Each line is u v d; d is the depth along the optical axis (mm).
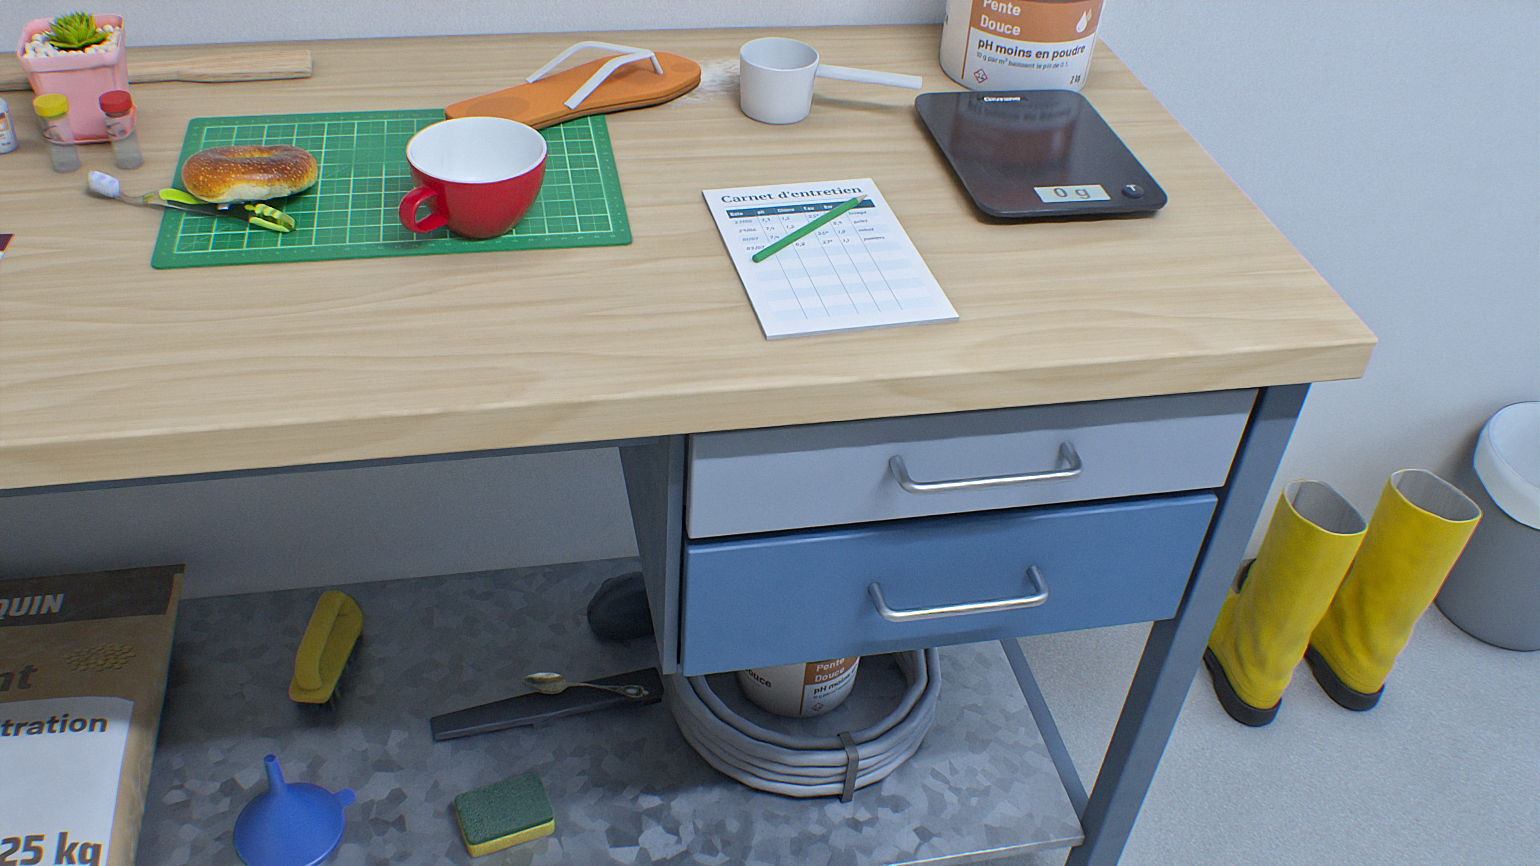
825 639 1171
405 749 1554
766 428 1008
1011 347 1005
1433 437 2072
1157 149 1267
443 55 1321
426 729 1578
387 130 1192
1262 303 1075
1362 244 1792
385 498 1727
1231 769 1842
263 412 893
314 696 1559
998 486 1038
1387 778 1845
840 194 1153
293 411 896
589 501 1801
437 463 1709
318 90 1249
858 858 1484
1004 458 1076
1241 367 1035
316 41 1329
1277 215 1732
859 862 1480
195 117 1196
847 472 1051
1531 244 1856
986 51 1302
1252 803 1801
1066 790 1593
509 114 1193
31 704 1409
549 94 1231
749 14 1417
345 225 1069
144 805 1423
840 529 1102
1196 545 1194
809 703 1609
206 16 1303
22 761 1352
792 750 1490
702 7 1402
